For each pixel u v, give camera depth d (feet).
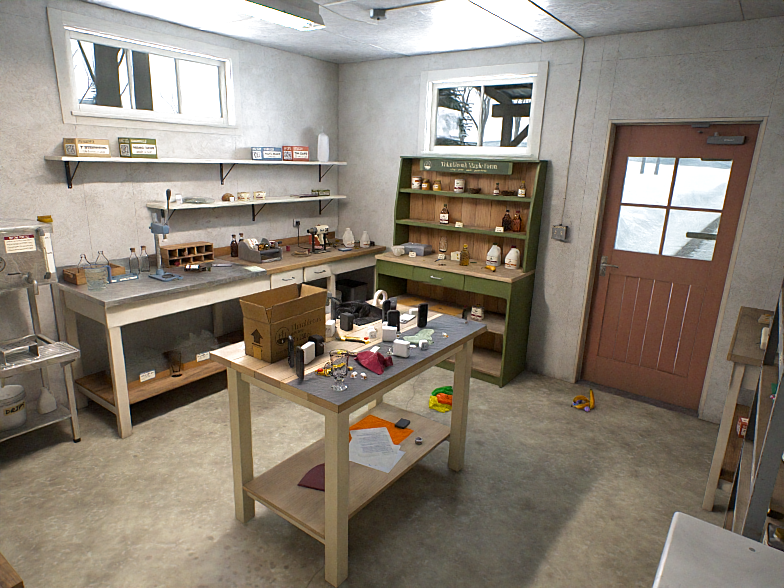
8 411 9.282
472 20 10.594
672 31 10.785
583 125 12.182
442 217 14.531
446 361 14.019
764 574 3.843
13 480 8.970
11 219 9.477
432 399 12.114
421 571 7.269
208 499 8.615
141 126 11.572
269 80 14.184
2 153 9.658
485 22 10.718
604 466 9.927
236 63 13.220
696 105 10.784
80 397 11.413
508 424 11.365
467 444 10.514
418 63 14.479
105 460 9.602
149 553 7.444
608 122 11.847
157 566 7.219
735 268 10.937
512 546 7.796
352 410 6.614
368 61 15.477
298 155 14.689
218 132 13.159
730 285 11.091
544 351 13.908
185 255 12.296
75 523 7.994
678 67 10.843
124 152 11.044
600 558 7.629
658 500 8.989
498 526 8.206
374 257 15.948
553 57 12.288
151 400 11.921
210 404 11.817
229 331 14.648
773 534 5.139
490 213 14.003
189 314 13.492
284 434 10.659
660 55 10.992
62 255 10.788
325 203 16.858
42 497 8.559
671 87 10.985
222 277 11.503
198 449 10.035
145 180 11.905
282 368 6.921
